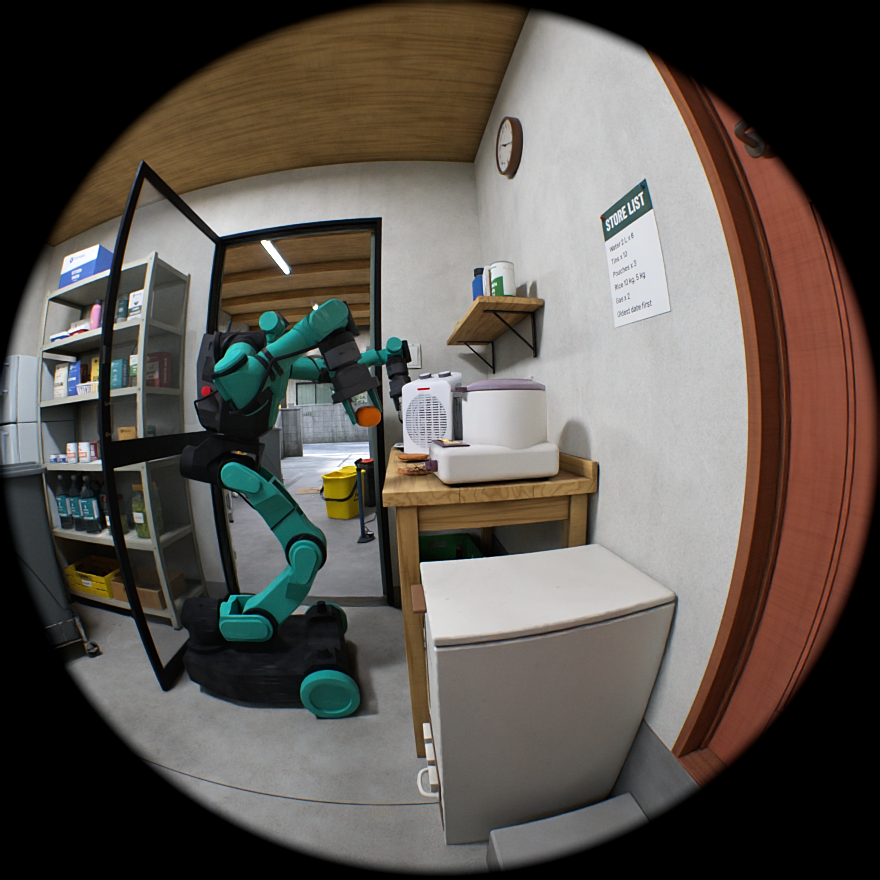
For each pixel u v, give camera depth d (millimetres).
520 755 510
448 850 504
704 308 453
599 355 805
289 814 576
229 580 1801
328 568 2450
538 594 594
